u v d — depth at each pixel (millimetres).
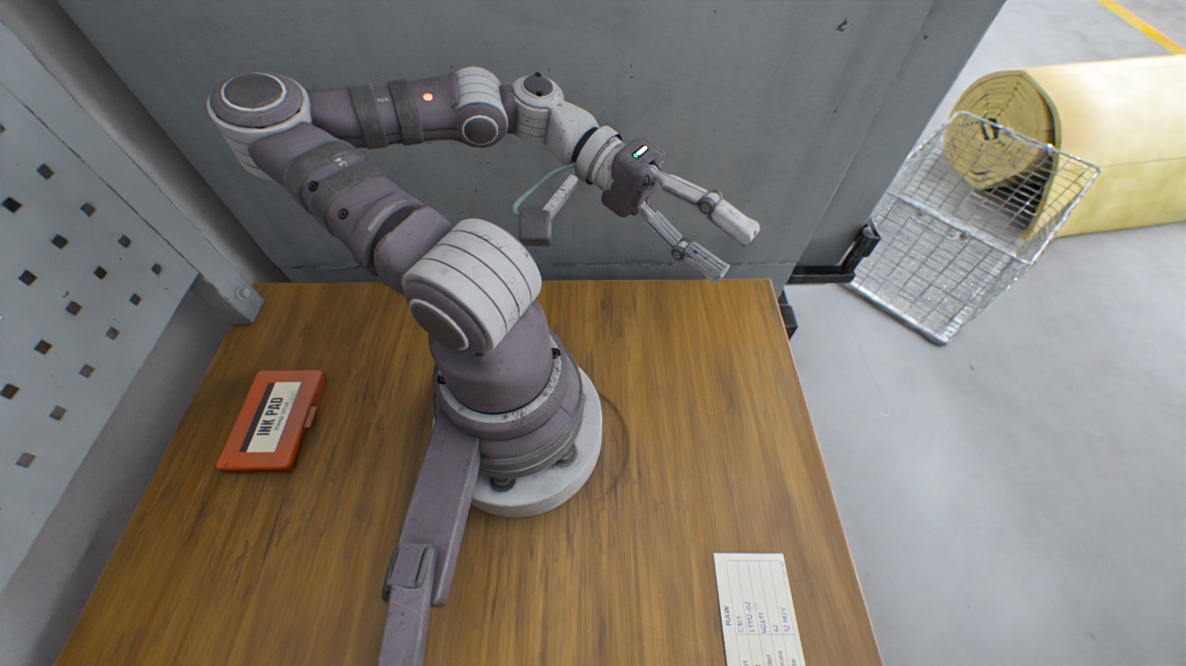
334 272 693
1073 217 1780
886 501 1267
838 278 722
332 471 489
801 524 461
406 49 439
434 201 587
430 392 541
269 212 598
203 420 520
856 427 1387
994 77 1854
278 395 520
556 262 683
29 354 356
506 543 450
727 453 501
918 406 1426
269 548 447
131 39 429
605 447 504
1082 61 2622
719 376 554
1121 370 1500
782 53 447
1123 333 1581
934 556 1191
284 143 303
